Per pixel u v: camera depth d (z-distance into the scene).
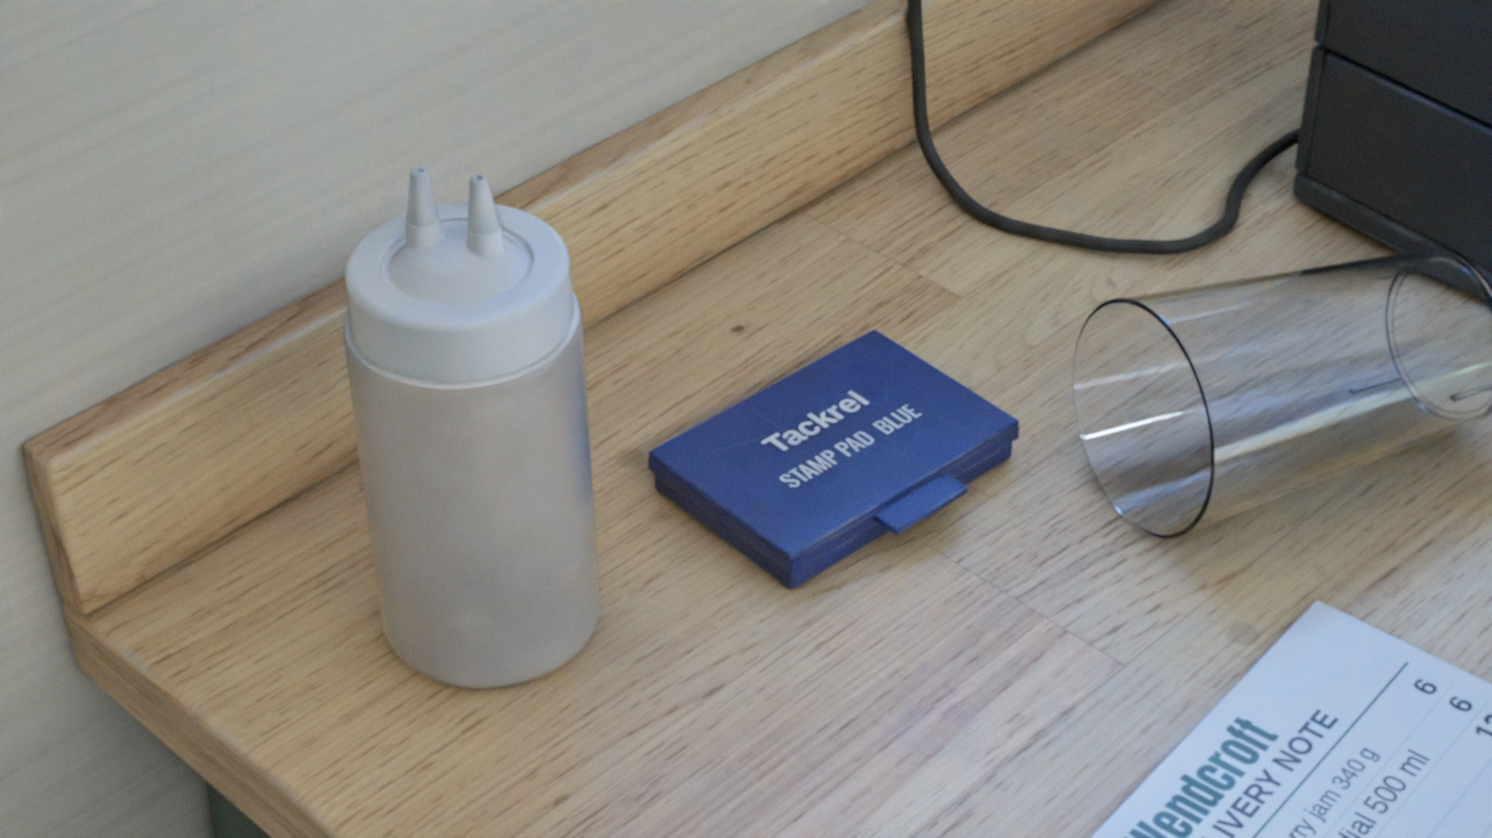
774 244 1.027
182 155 0.817
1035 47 1.124
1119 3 1.160
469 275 0.740
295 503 0.897
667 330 0.979
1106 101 1.116
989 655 0.831
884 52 1.041
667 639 0.838
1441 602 0.849
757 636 0.839
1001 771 0.788
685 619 0.846
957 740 0.799
